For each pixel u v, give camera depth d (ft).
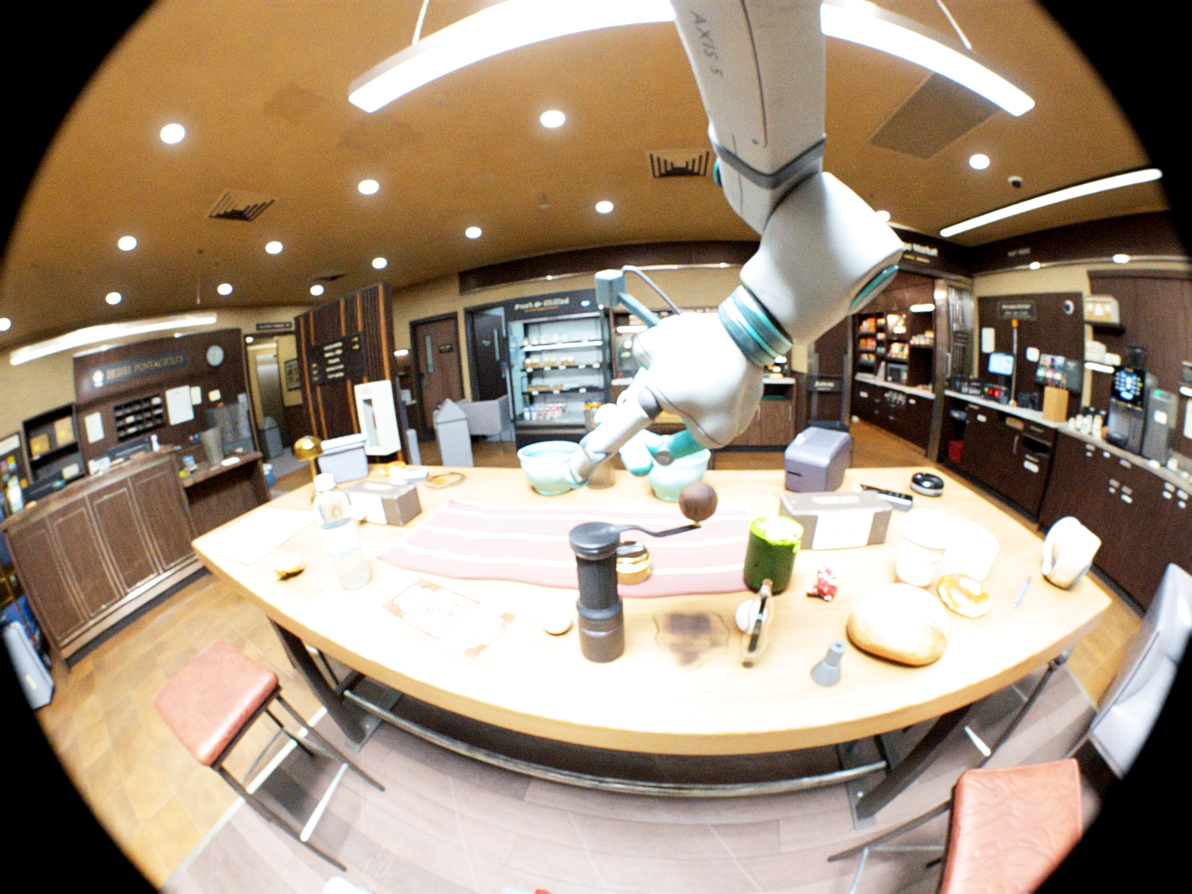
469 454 13.755
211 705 1.095
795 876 1.211
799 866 1.304
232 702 1.236
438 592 1.715
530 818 2.274
